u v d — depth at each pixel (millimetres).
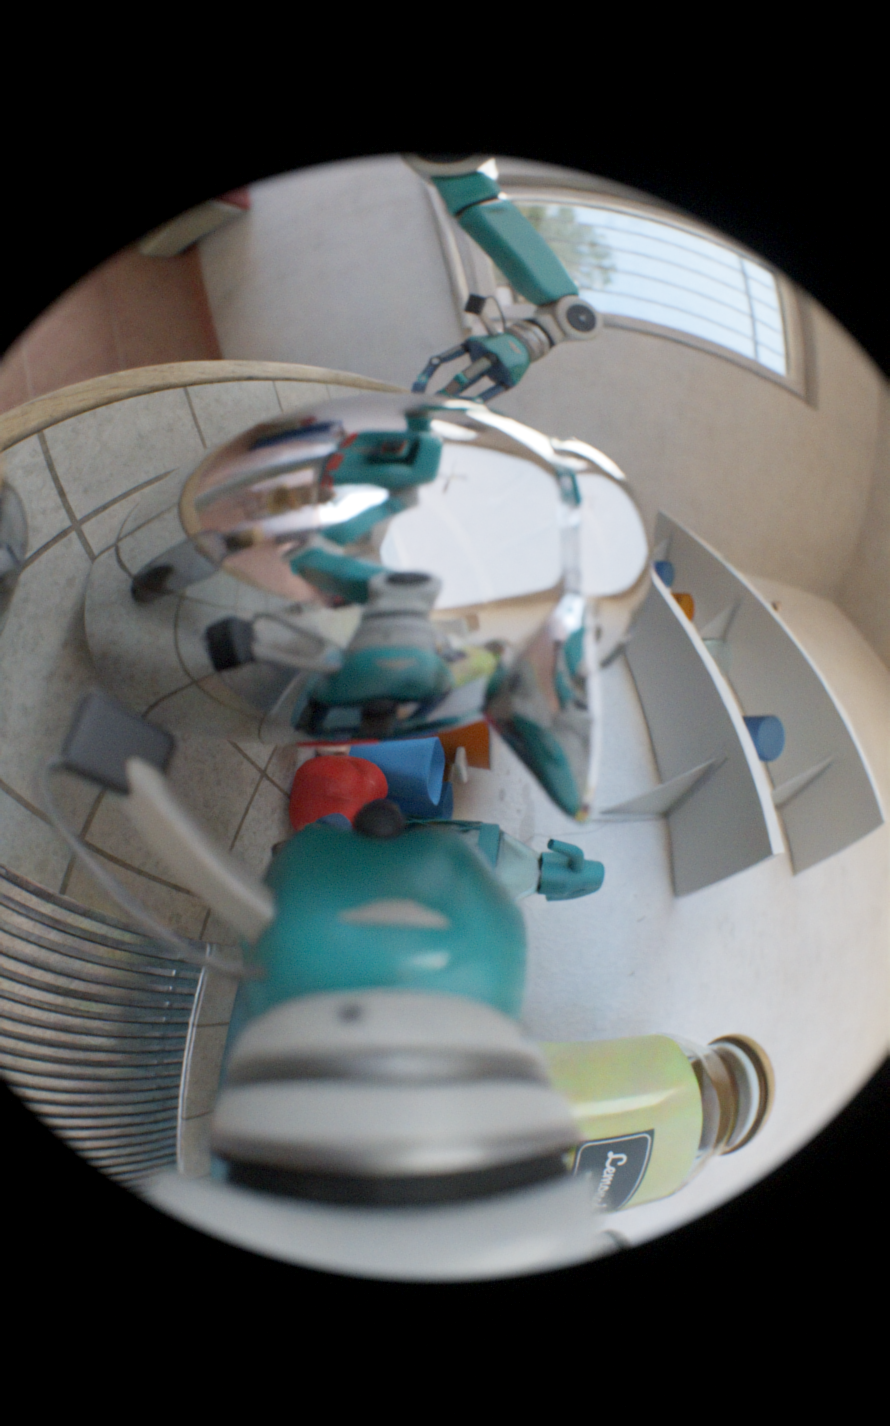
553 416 699
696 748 340
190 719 84
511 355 189
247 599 53
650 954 290
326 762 229
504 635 62
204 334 375
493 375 229
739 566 866
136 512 57
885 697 335
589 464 52
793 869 271
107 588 60
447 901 59
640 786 454
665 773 429
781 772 352
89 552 72
